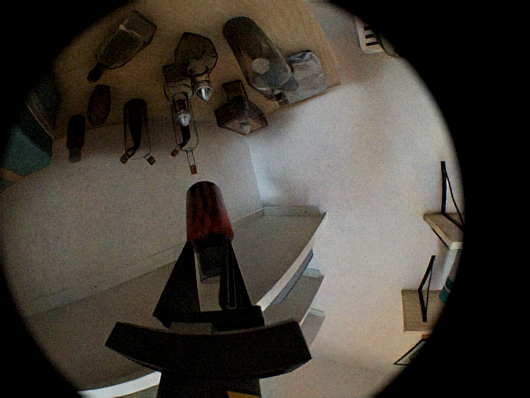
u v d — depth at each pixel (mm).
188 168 457
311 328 491
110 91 150
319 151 411
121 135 297
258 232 494
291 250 308
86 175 239
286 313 409
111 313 165
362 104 211
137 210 349
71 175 205
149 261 350
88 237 246
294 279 343
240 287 104
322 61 153
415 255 160
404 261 202
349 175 351
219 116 408
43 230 137
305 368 524
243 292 102
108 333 113
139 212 353
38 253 114
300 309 403
